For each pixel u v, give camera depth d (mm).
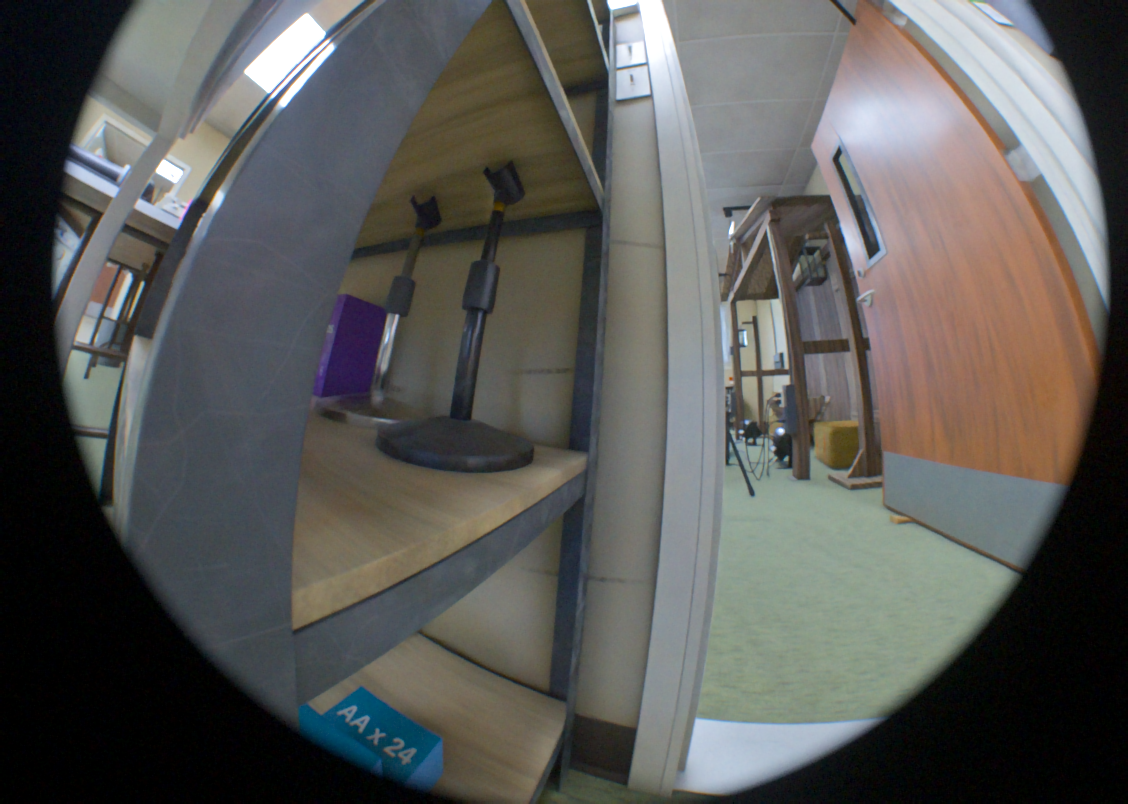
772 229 2066
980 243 493
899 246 874
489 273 299
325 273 65
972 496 424
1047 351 291
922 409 714
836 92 1133
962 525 425
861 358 1397
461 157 343
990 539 322
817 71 1737
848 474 1217
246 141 283
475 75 237
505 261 471
